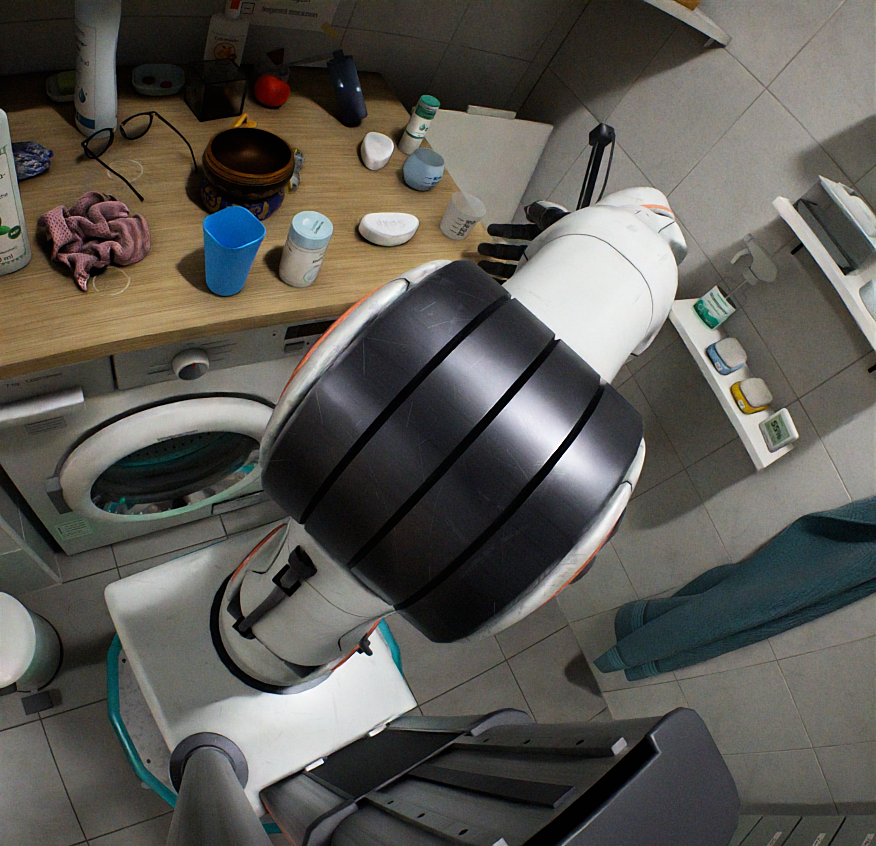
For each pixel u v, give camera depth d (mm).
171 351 697
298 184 798
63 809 918
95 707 1061
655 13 939
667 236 452
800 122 790
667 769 257
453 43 1063
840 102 716
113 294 591
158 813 1009
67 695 1043
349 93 861
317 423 139
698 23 772
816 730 1002
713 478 1155
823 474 932
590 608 1586
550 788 257
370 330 137
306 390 145
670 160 1042
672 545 1290
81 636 1119
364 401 136
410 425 136
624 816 235
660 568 1335
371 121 955
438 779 358
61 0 612
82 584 1174
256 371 857
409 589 150
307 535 194
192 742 520
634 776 250
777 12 739
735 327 1030
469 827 248
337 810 365
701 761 267
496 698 1480
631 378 1290
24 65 672
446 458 136
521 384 143
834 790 964
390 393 136
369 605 214
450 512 137
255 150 724
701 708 1288
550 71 1220
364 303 146
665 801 247
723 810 257
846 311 827
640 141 1086
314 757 572
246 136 704
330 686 620
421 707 1388
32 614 945
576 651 1650
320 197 803
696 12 793
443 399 136
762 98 831
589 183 540
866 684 893
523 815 246
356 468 139
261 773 540
